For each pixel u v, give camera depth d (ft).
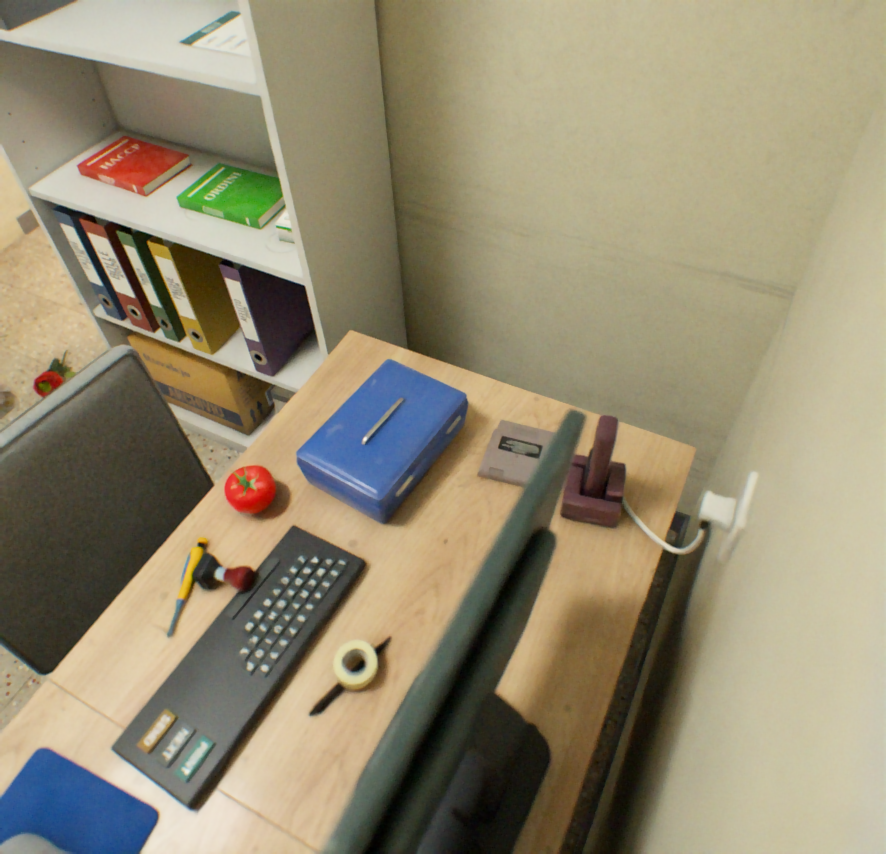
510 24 3.730
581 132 3.965
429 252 5.163
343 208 4.356
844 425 1.544
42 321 8.233
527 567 1.961
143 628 3.114
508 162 4.320
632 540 3.313
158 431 3.877
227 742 2.726
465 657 1.759
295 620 3.034
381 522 3.389
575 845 4.586
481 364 5.779
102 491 3.721
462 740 1.741
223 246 4.578
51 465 3.396
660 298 4.496
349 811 1.416
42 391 7.254
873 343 1.549
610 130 3.879
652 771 2.572
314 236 4.168
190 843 2.557
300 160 3.814
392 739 1.502
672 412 5.151
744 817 1.195
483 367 5.794
